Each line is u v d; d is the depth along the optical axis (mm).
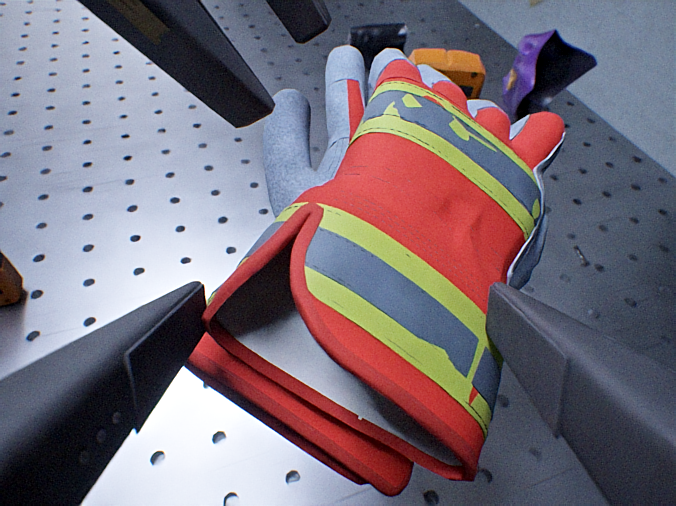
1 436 74
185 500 354
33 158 604
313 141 660
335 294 142
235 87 146
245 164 619
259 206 568
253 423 395
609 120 1085
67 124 655
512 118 727
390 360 143
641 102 1000
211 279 491
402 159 179
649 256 548
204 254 513
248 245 525
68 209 547
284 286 193
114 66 766
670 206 609
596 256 543
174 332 134
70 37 823
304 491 362
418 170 179
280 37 866
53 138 633
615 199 612
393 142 182
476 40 902
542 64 713
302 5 188
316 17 190
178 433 386
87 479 91
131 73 754
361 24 922
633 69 999
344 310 141
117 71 756
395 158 179
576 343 110
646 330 478
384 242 156
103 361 101
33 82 721
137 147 630
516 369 135
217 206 564
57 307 459
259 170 612
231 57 142
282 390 190
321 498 359
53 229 525
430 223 171
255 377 187
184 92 726
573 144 690
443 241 170
